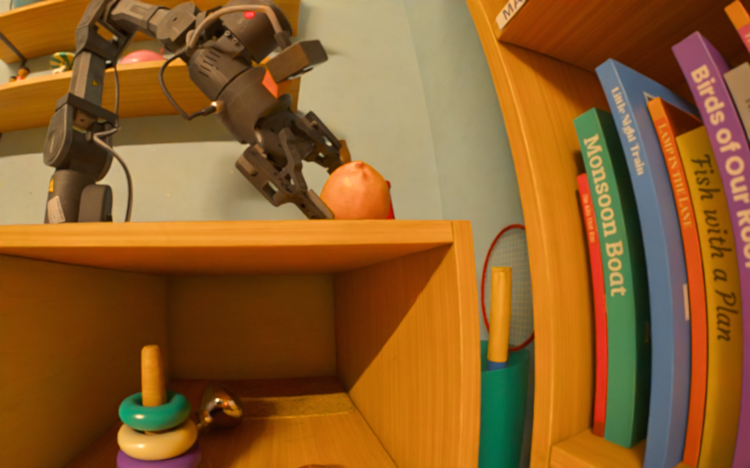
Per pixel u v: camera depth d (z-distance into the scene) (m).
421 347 0.266
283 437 0.386
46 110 0.636
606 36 0.177
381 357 0.378
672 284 0.103
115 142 0.735
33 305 0.249
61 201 0.308
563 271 0.177
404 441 0.289
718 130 0.077
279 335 0.700
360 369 0.481
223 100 0.269
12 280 0.222
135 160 0.734
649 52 0.178
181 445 0.252
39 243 0.174
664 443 0.089
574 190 0.192
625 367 0.135
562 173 0.192
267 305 0.709
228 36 0.263
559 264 0.178
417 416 0.264
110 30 0.411
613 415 0.136
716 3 0.104
